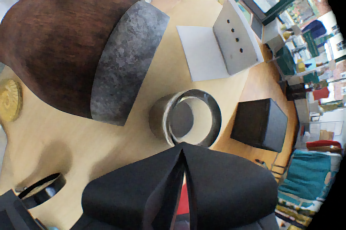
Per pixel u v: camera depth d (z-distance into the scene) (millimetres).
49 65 53
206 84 187
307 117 856
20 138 149
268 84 1141
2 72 157
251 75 1110
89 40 52
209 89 187
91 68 56
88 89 62
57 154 155
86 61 55
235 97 191
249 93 1074
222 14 143
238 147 986
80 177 153
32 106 159
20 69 59
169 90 181
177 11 203
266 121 612
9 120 137
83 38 51
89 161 159
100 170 158
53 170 150
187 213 301
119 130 168
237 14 108
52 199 139
